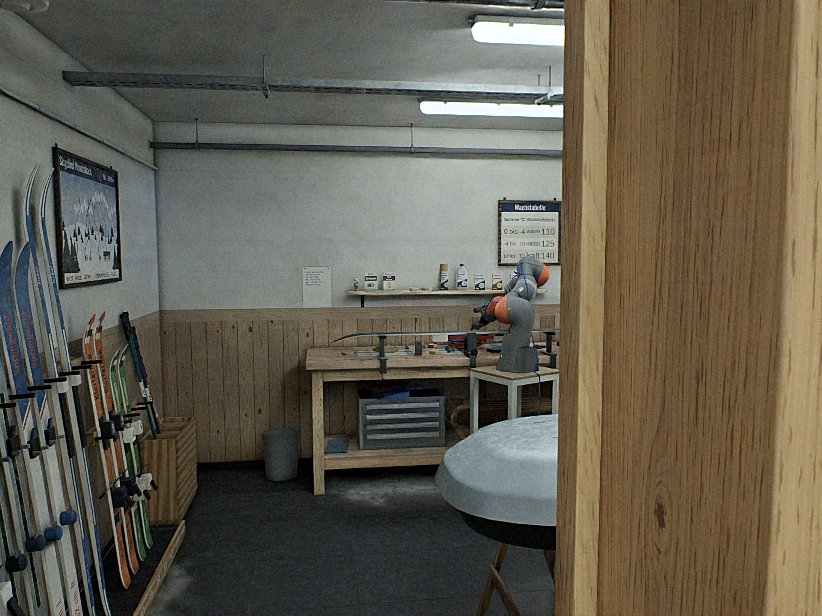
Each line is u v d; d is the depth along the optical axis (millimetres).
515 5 1896
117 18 2530
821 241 181
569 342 308
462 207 4882
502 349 3955
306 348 4807
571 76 331
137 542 3276
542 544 2062
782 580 188
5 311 2213
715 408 214
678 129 233
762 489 191
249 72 3306
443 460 2412
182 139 4561
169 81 2986
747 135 195
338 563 3340
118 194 3641
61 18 2524
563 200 344
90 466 3200
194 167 4588
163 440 3760
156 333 4536
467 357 4343
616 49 280
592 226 292
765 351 189
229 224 4655
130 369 3903
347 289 4813
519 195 4936
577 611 307
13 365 2216
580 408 299
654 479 254
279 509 4047
